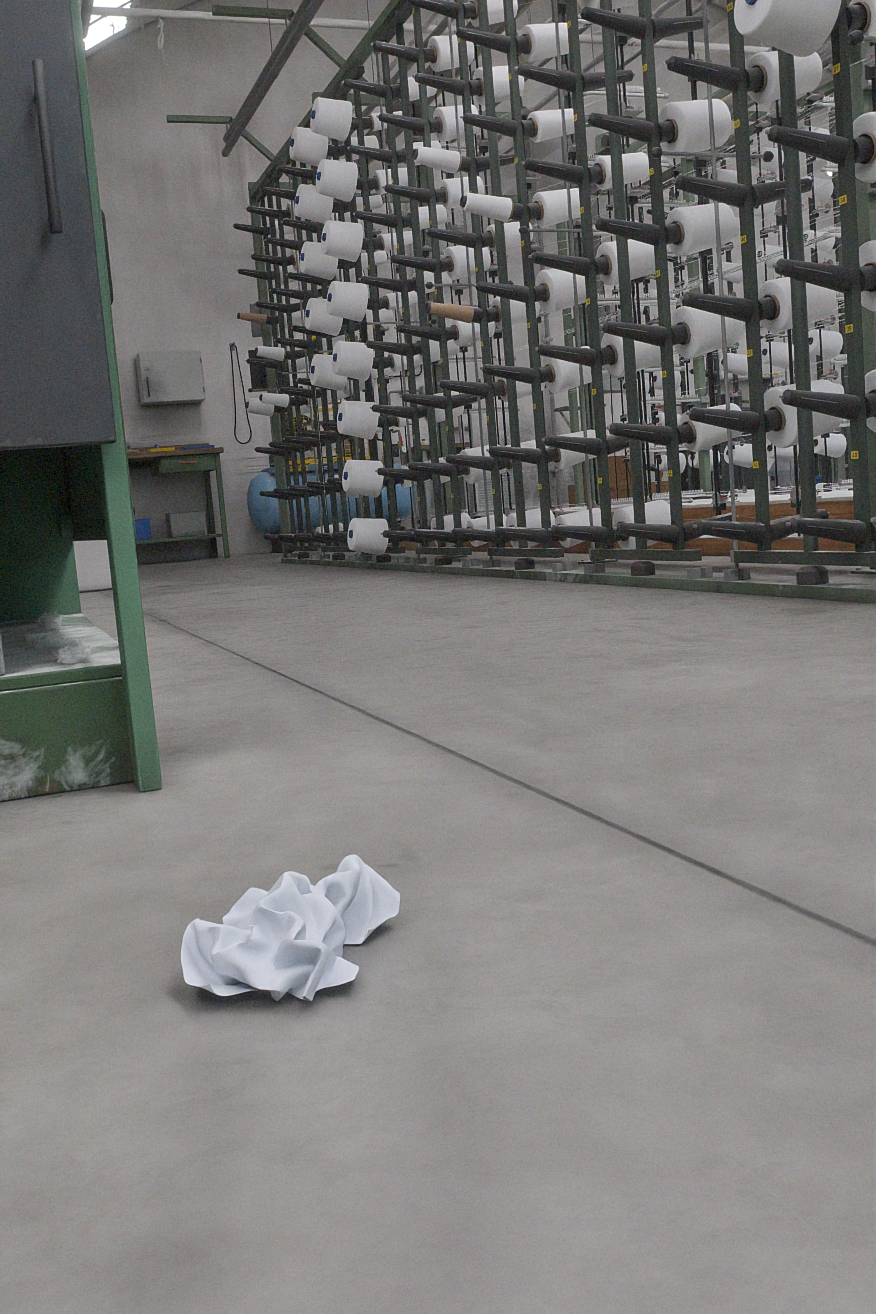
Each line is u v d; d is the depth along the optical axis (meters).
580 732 1.412
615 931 0.764
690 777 1.150
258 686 2.031
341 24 8.534
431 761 1.320
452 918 0.813
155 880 0.957
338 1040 0.638
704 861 0.890
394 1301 0.422
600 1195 0.476
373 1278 0.436
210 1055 0.632
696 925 0.762
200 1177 0.513
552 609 2.972
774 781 1.107
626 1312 0.406
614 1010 0.647
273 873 0.951
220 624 3.346
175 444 9.975
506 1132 0.530
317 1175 0.508
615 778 1.171
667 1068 0.577
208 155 9.864
